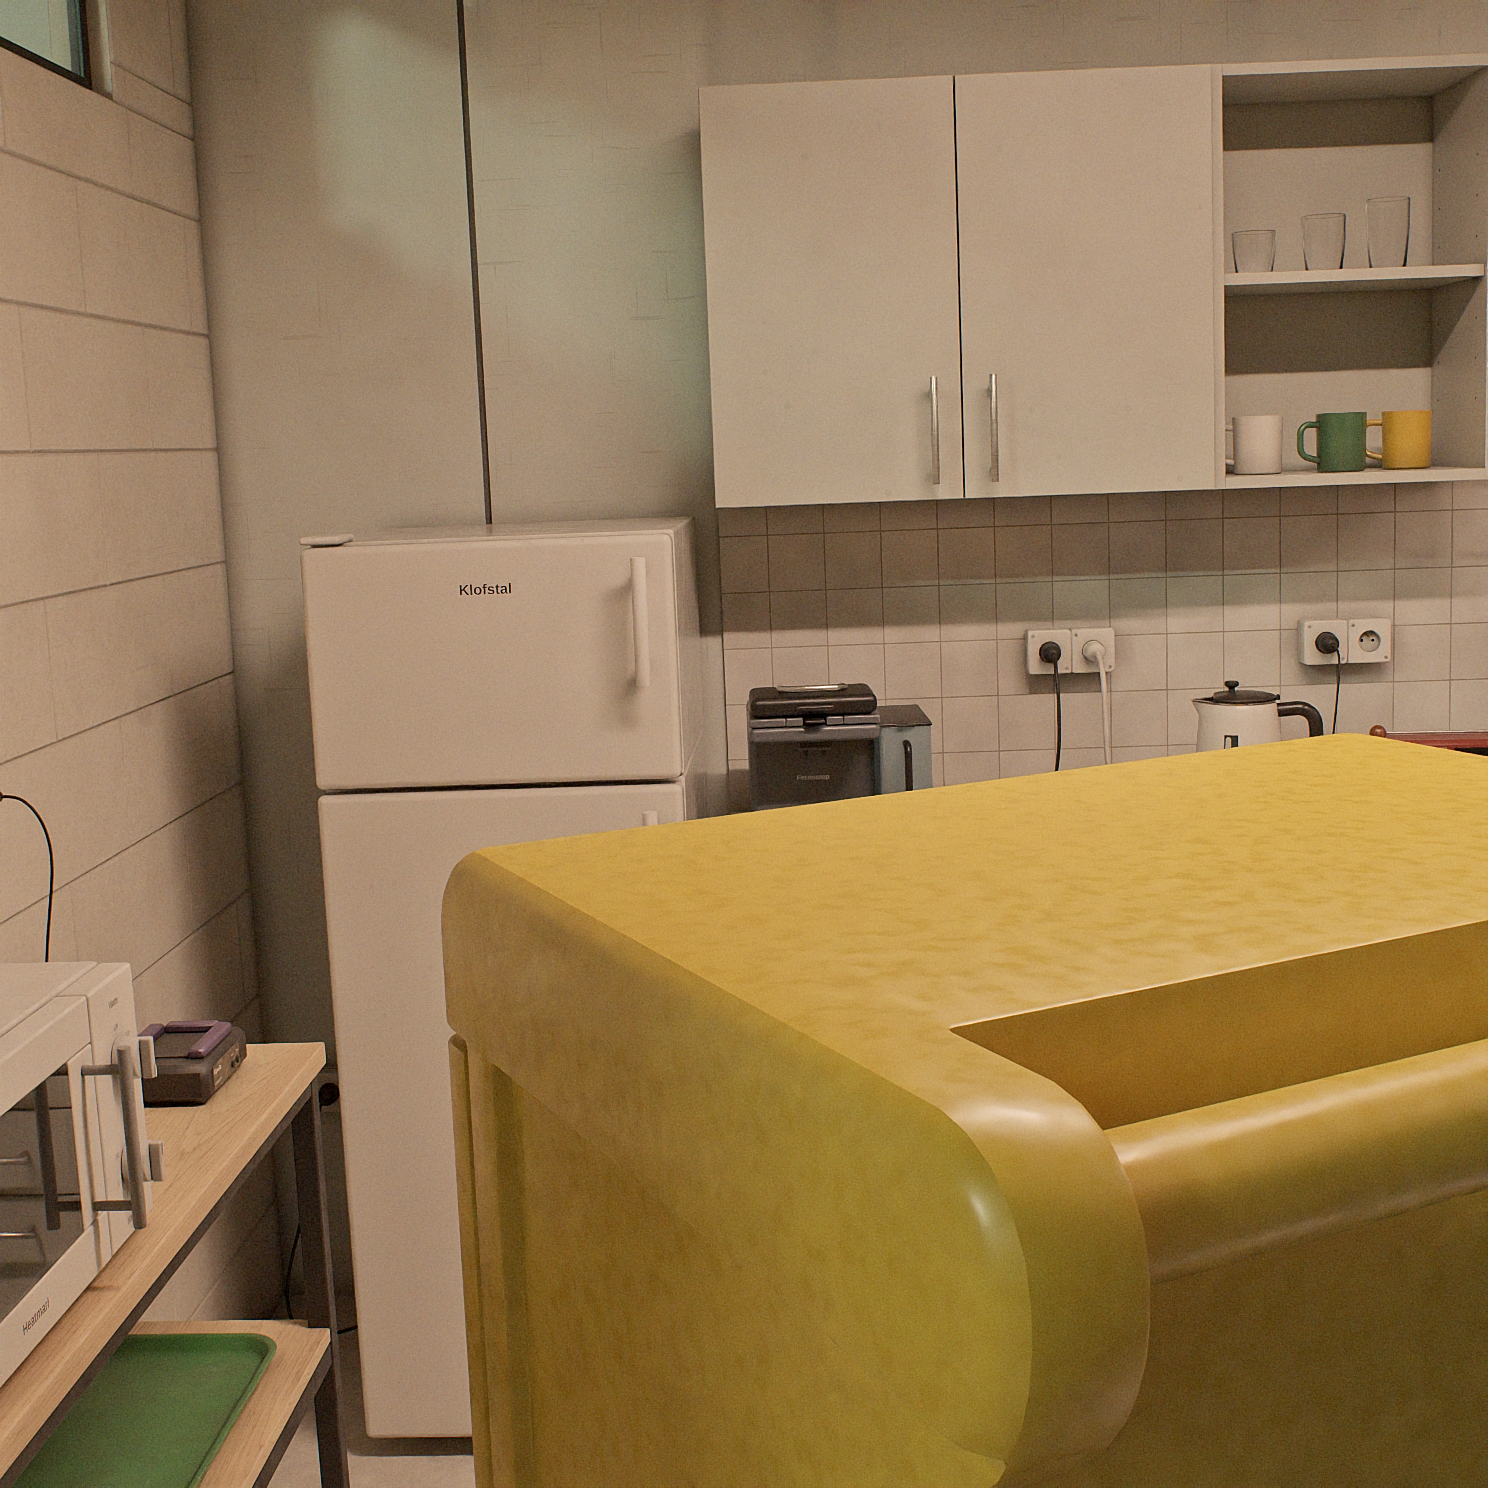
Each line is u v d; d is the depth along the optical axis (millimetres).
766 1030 930
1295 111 3308
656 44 3354
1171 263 3062
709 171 3071
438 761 2912
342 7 3366
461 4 3365
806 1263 898
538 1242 1284
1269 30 3308
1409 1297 1072
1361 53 3308
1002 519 3444
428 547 2866
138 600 3054
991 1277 764
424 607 2878
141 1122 1829
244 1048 2330
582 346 3437
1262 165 3323
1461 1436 1108
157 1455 2129
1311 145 3315
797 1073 892
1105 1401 790
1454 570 3424
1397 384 3369
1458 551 3419
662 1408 1118
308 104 3394
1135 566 3446
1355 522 3419
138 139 3115
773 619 3487
